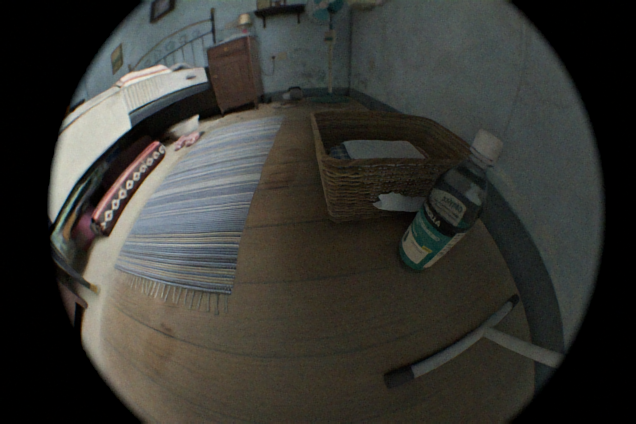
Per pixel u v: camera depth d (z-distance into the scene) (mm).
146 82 314
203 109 1312
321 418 112
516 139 193
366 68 957
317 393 145
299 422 104
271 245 325
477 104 282
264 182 469
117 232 311
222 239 325
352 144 464
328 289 266
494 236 305
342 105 1178
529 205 188
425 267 247
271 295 256
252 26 782
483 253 287
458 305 220
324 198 418
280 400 131
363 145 462
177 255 286
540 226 153
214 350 173
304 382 158
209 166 554
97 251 217
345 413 118
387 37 559
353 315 234
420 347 183
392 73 670
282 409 120
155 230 331
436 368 150
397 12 367
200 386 114
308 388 151
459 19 143
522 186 205
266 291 260
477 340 150
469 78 265
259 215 381
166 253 285
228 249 309
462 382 112
